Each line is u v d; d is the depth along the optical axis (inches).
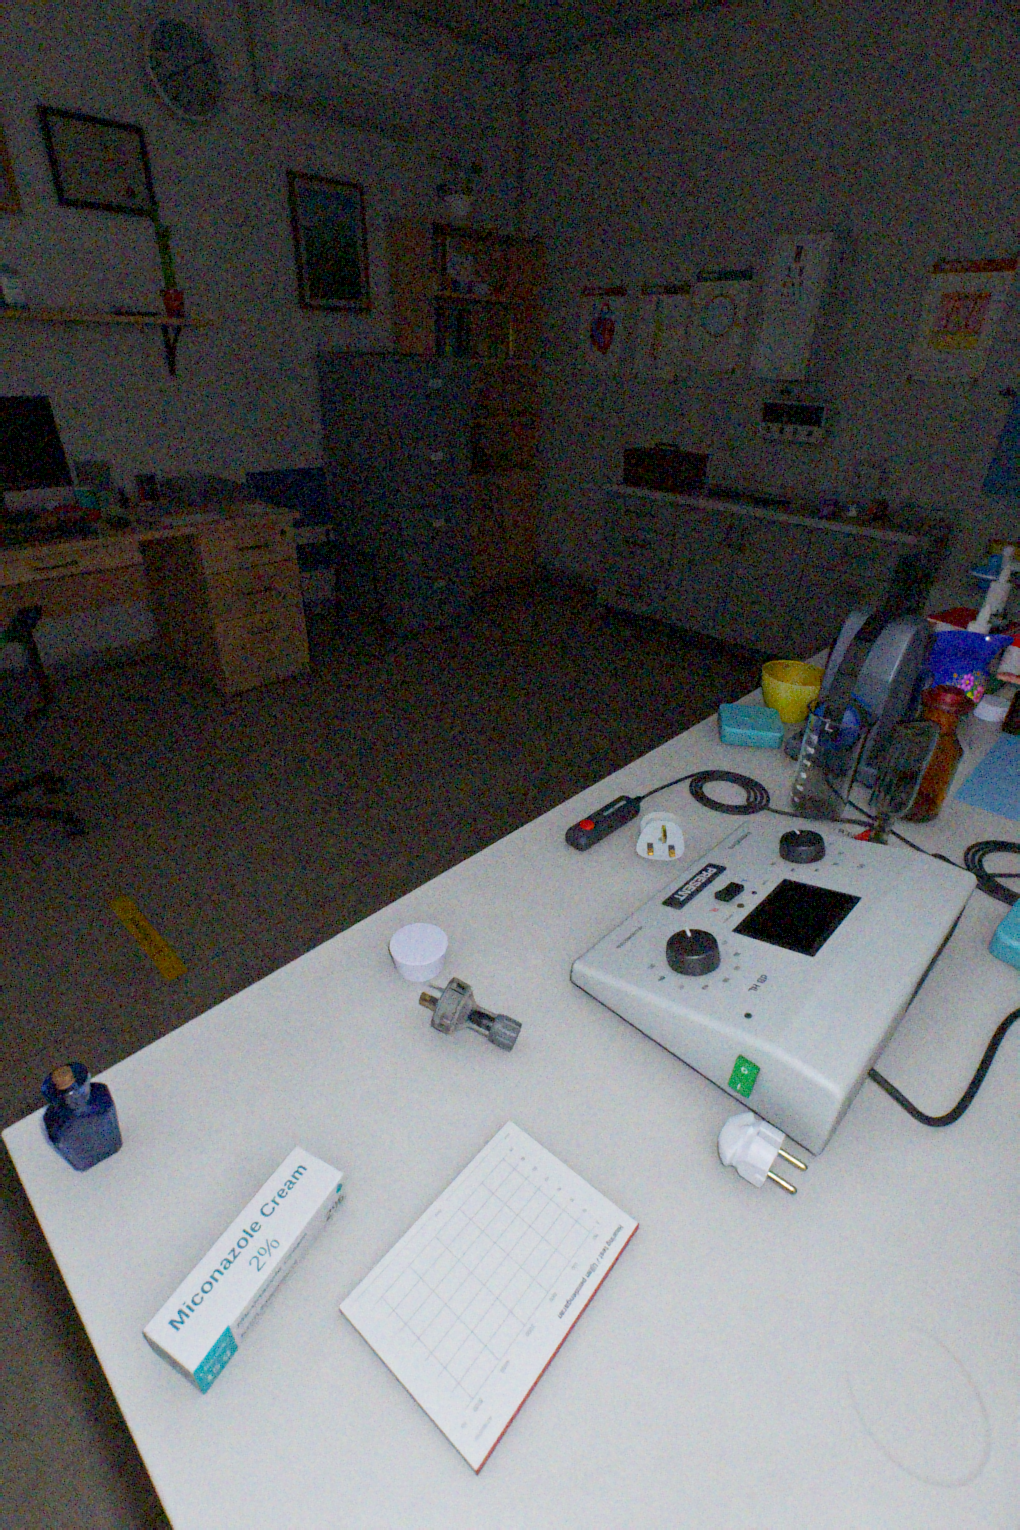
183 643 127.17
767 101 119.36
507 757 106.86
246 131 115.74
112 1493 37.29
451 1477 13.27
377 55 118.50
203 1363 13.83
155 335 117.25
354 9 120.33
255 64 112.99
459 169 144.74
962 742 40.07
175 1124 19.15
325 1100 19.91
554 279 158.74
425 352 143.90
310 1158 17.34
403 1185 17.94
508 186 154.31
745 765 37.07
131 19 100.57
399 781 100.05
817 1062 18.02
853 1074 17.83
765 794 34.49
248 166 117.80
